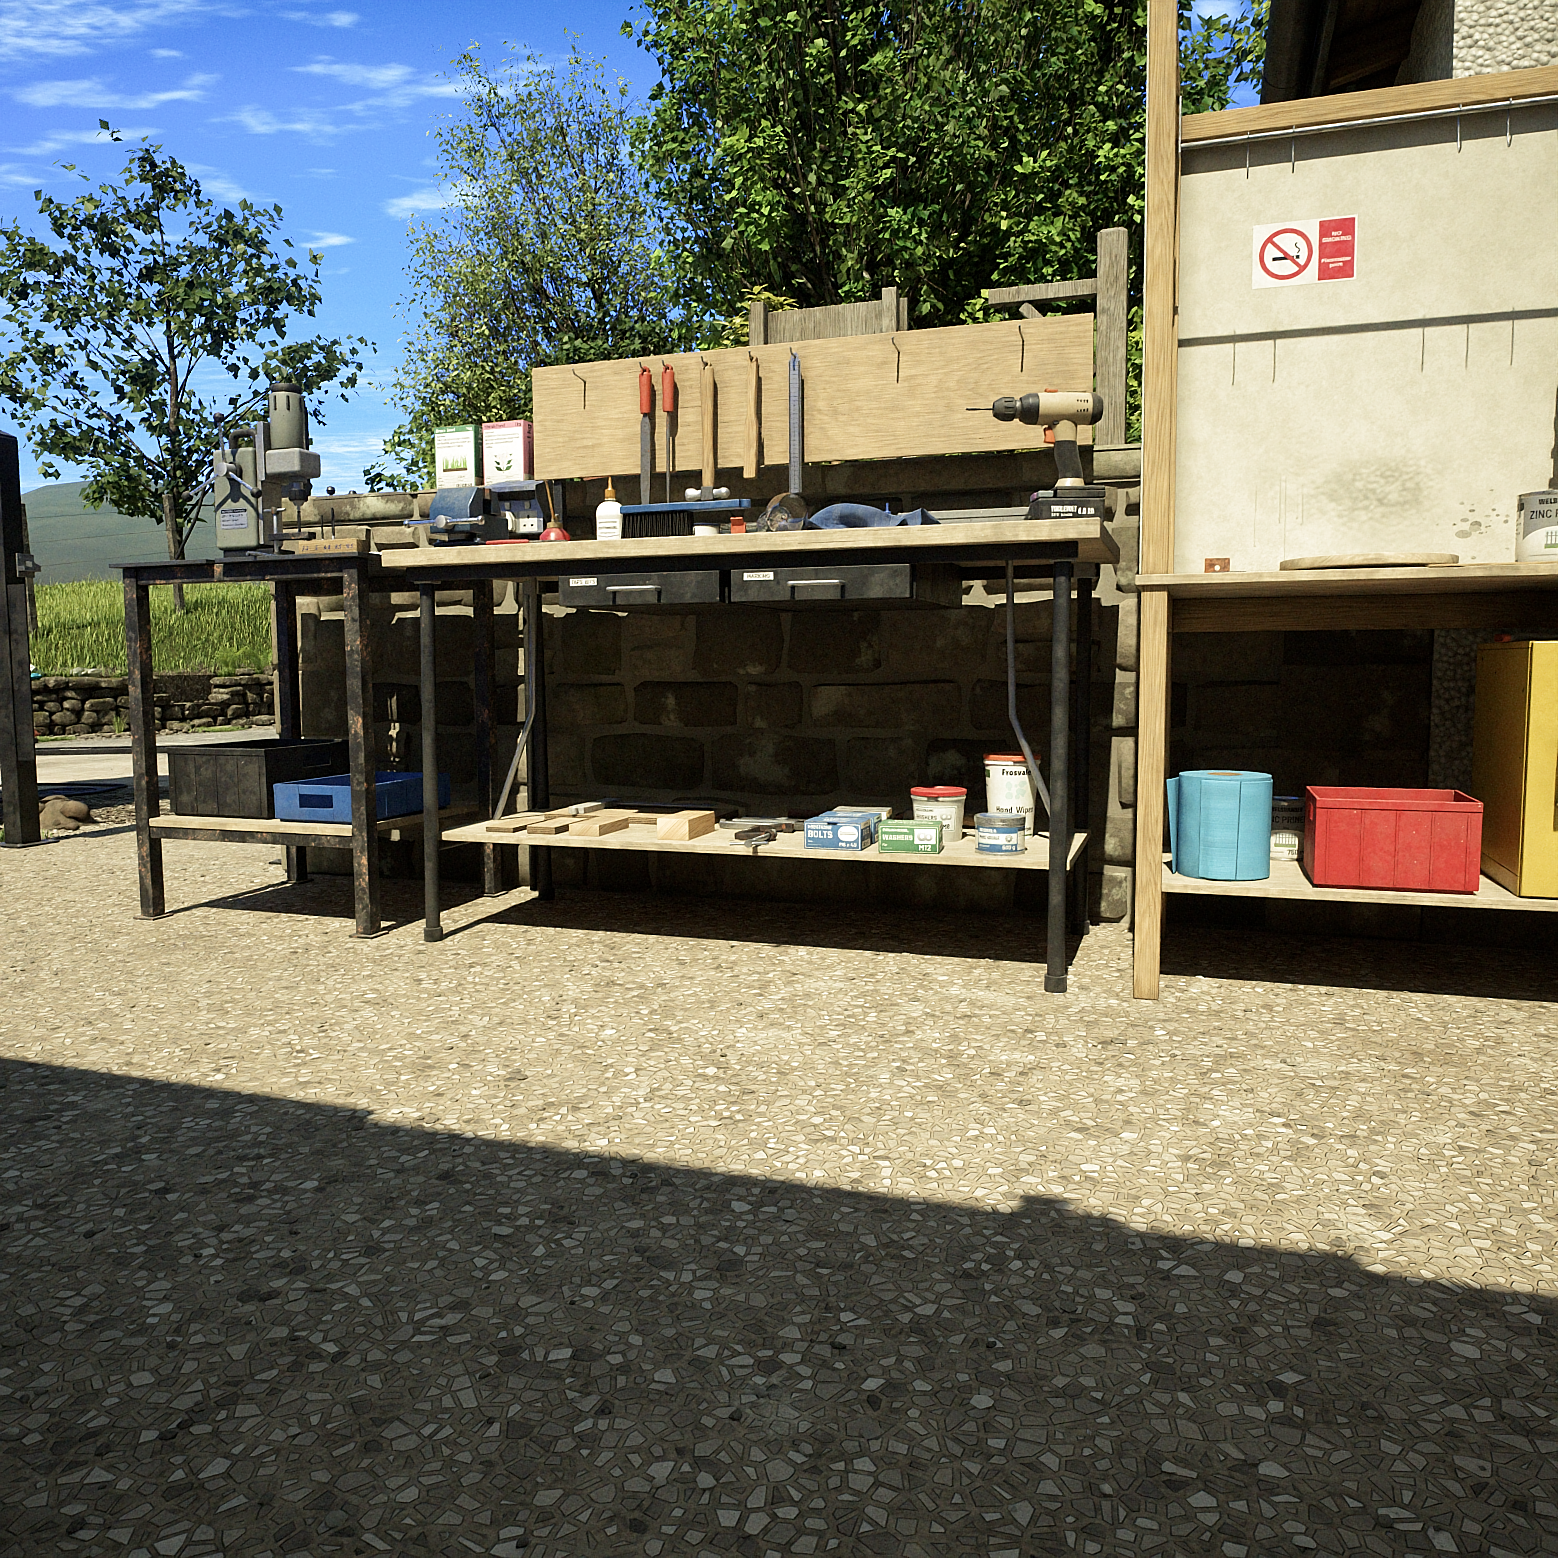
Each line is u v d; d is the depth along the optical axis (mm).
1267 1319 1113
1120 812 2797
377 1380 1028
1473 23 2411
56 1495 882
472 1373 1038
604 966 2452
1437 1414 967
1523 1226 1288
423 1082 1768
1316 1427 953
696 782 3130
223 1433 955
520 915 2959
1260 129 2446
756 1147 1526
